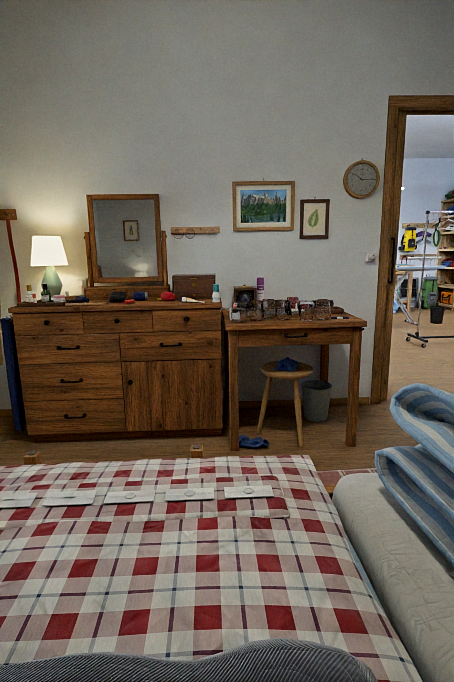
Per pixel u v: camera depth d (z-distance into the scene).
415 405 0.950
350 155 2.634
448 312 7.332
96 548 0.608
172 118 2.542
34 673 0.373
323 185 2.666
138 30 2.432
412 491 0.890
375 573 0.770
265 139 2.591
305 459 0.923
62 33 2.418
